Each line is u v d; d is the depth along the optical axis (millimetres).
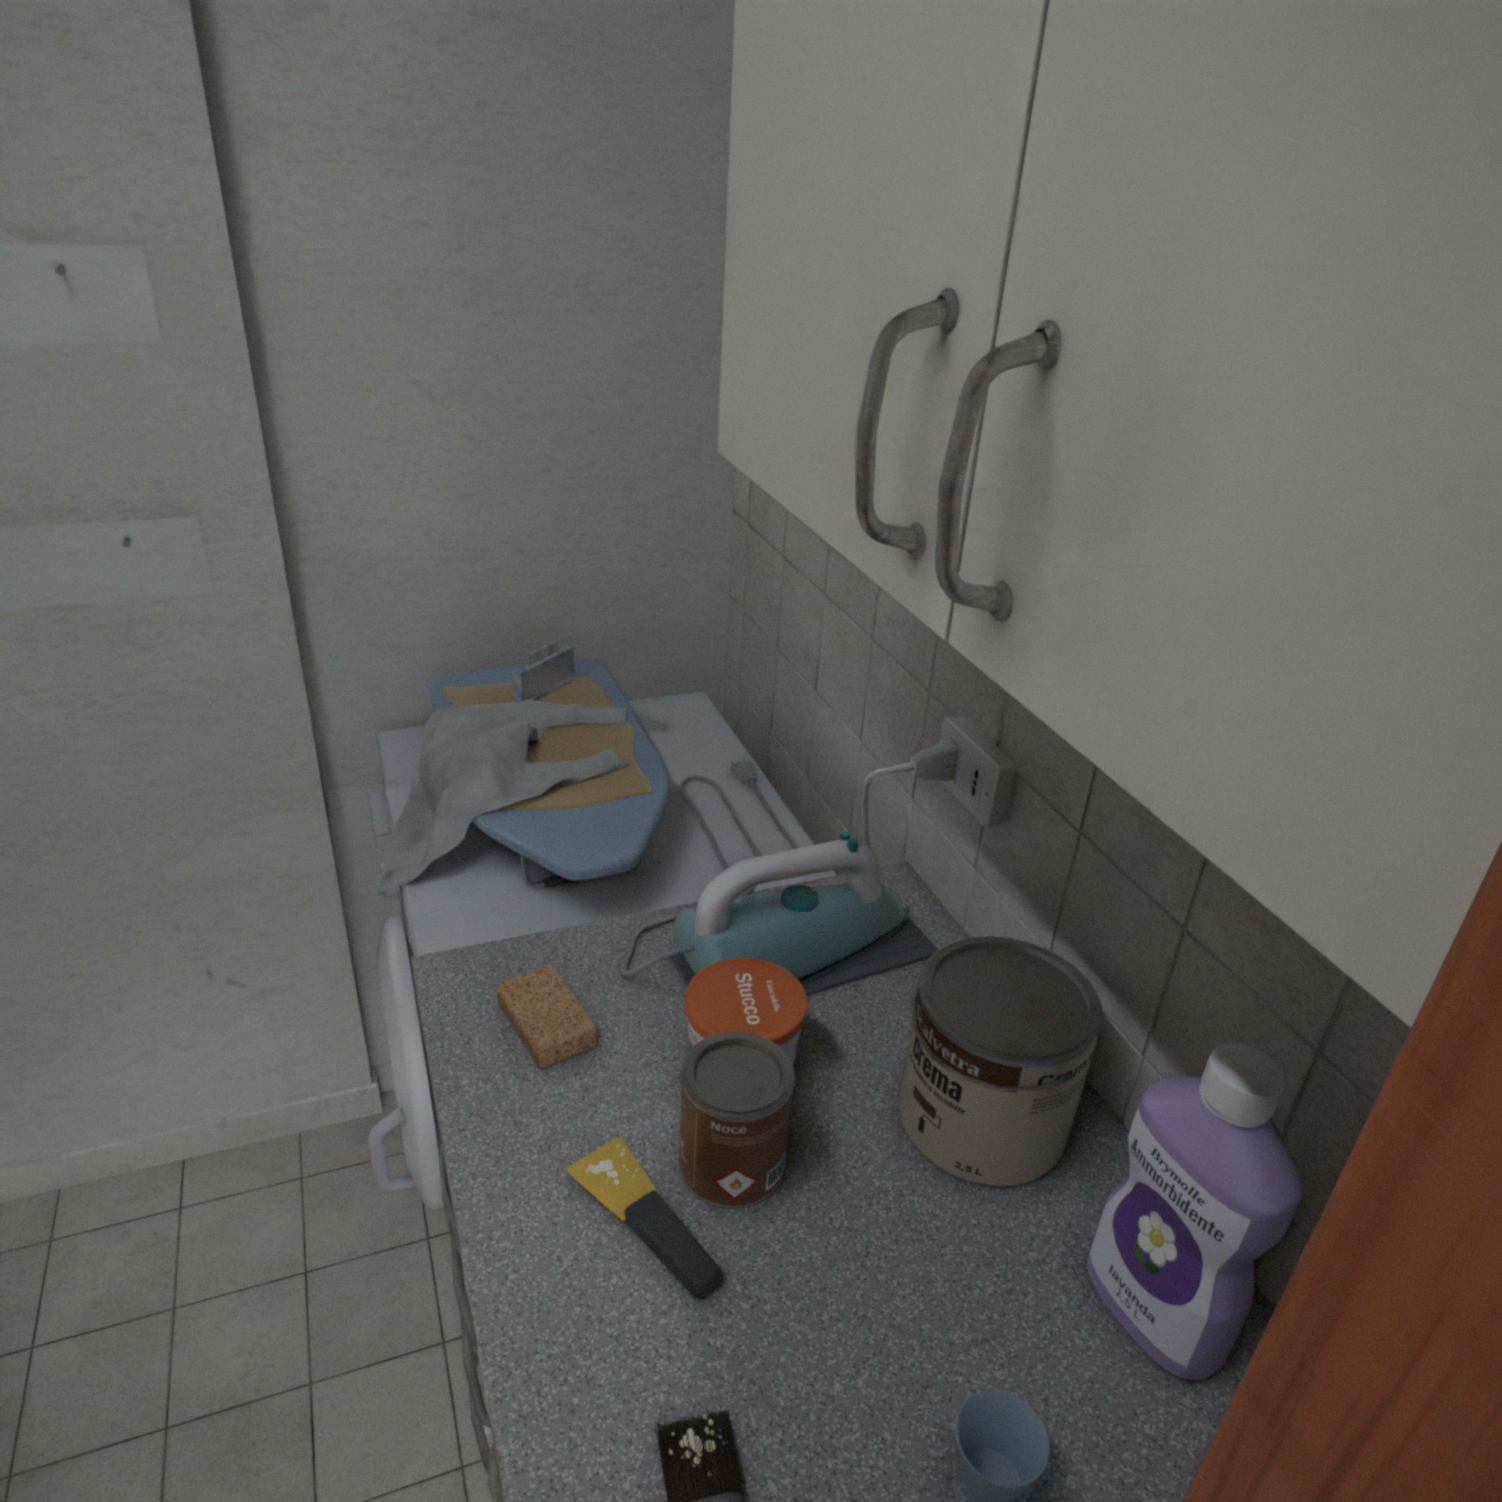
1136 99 441
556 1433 798
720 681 2028
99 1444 1620
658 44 1489
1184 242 428
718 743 1784
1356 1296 97
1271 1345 108
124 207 1327
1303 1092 861
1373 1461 97
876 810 1504
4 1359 1717
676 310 1671
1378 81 345
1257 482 411
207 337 1424
